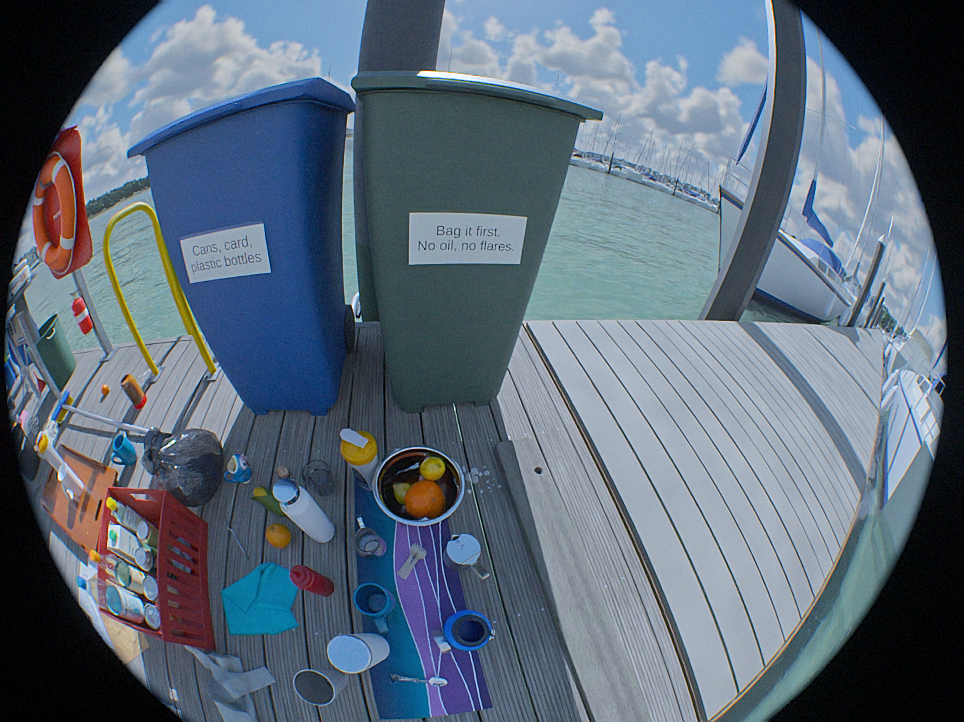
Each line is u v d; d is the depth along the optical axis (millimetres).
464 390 1003
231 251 521
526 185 592
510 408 1098
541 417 1078
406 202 562
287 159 443
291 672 325
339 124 653
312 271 662
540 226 668
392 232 598
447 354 875
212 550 505
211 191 420
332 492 759
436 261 658
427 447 789
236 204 462
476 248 663
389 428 969
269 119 370
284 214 514
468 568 622
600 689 350
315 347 776
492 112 468
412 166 513
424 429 985
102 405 668
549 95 436
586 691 351
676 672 349
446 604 564
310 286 670
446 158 518
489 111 466
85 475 375
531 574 643
